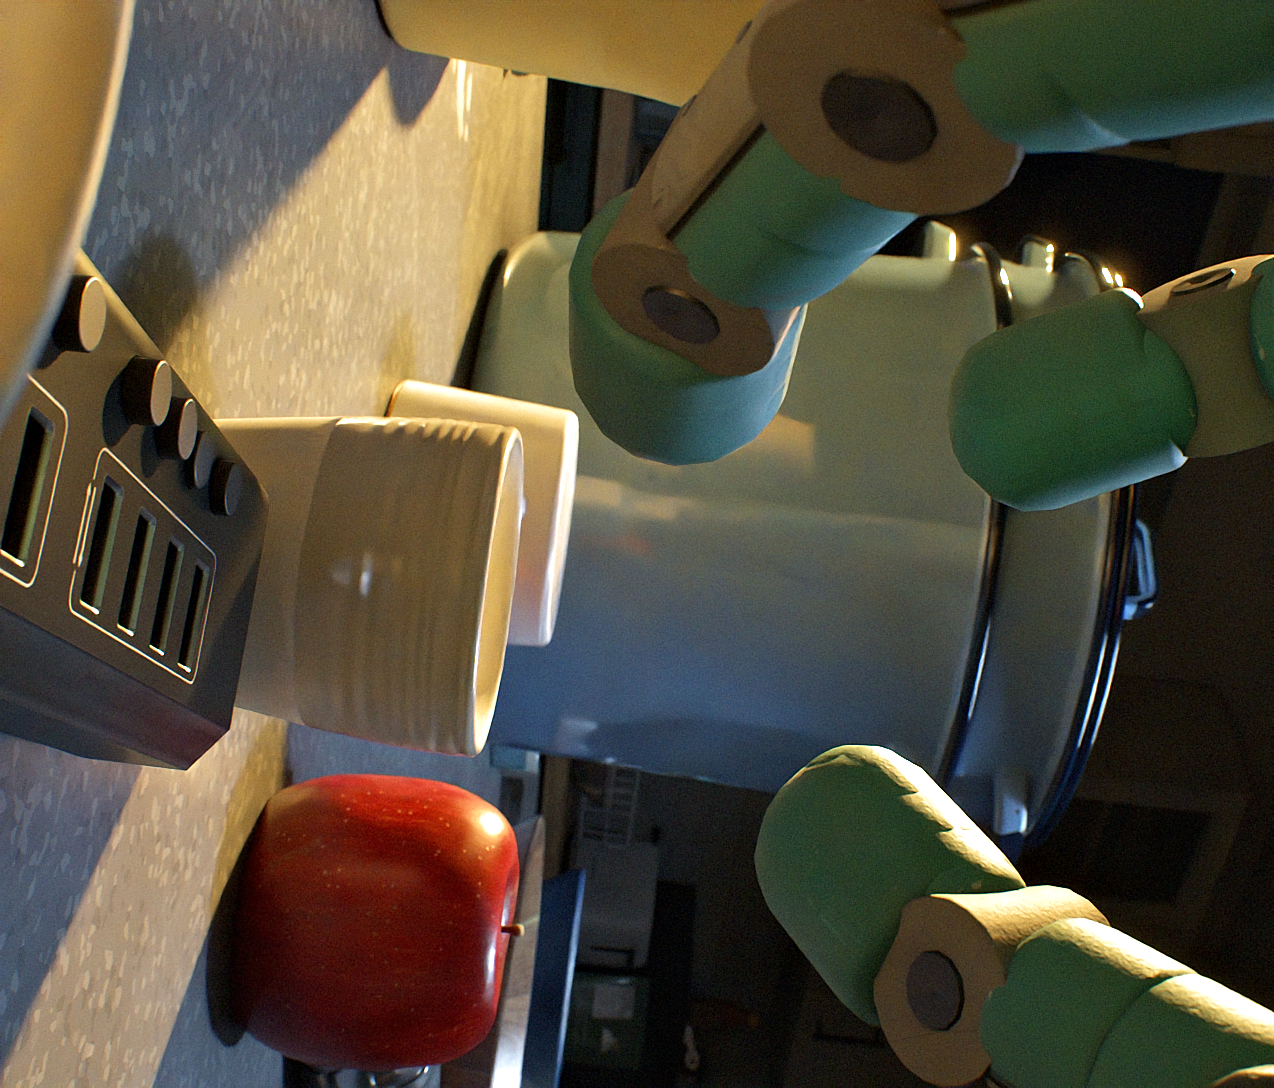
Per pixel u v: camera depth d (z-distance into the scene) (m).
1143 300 0.210
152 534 0.203
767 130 0.127
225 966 0.391
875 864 0.179
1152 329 0.202
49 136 0.075
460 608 0.282
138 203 0.264
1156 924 3.287
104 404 0.179
